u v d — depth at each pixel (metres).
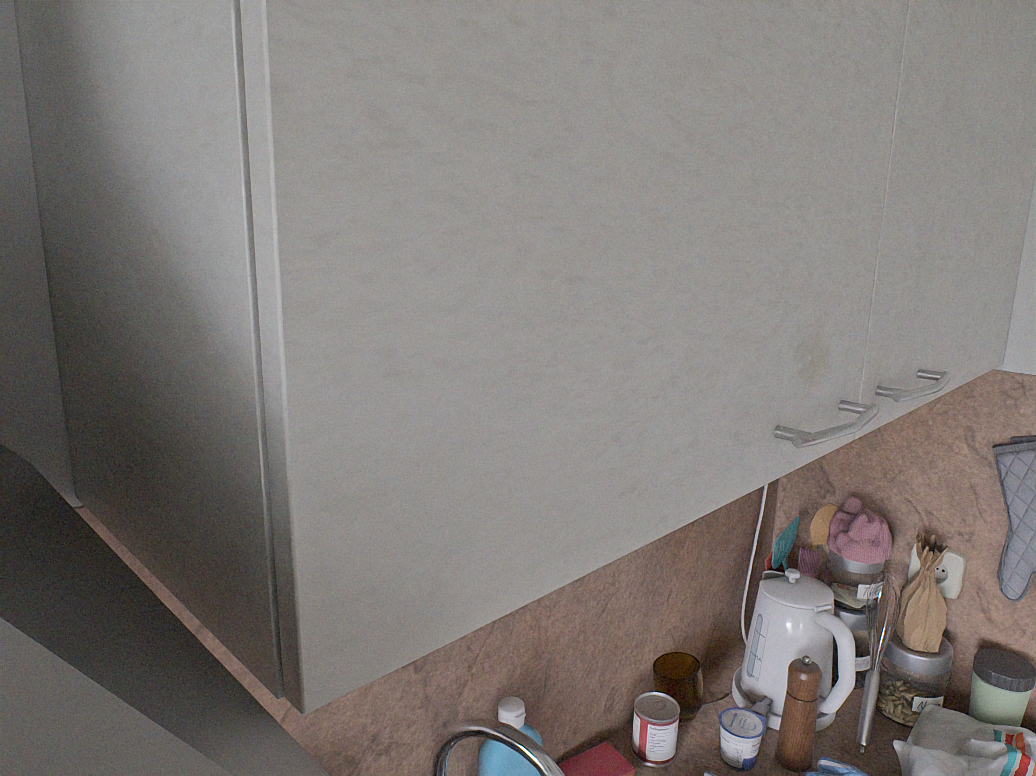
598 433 0.425
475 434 0.355
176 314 0.343
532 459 0.388
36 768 0.157
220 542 0.346
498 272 0.347
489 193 0.334
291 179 0.266
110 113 0.367
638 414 0.450
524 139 0.343
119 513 0.467
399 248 0.305
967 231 0.871
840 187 0.597
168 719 0.182
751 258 0.514
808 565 1.348
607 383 0.422
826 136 0.563
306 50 0.261
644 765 1.097
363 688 0.779
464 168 0.321
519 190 0.347
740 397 0.539
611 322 0.415
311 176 0.272
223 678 0.272
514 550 0.391
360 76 0.278
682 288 0.459
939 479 1.222
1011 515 1.127
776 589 1.183
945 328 0.877
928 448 1.228
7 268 0.495
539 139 0.350
